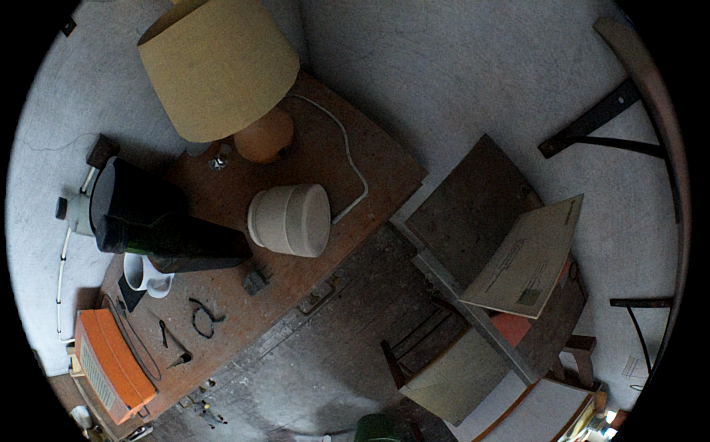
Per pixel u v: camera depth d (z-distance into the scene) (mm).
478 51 171
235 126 194
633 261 90
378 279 1055
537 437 204
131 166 210
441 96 284
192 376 293
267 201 264
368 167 378
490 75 186
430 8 163
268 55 162
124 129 217
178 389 280
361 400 916
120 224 103
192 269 214
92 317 211
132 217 207
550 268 119
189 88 133
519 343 205
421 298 1035
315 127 394
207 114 166
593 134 108
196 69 121
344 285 1049
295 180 373
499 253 213
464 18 145
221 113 173
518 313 117
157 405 254
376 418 836
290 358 969
